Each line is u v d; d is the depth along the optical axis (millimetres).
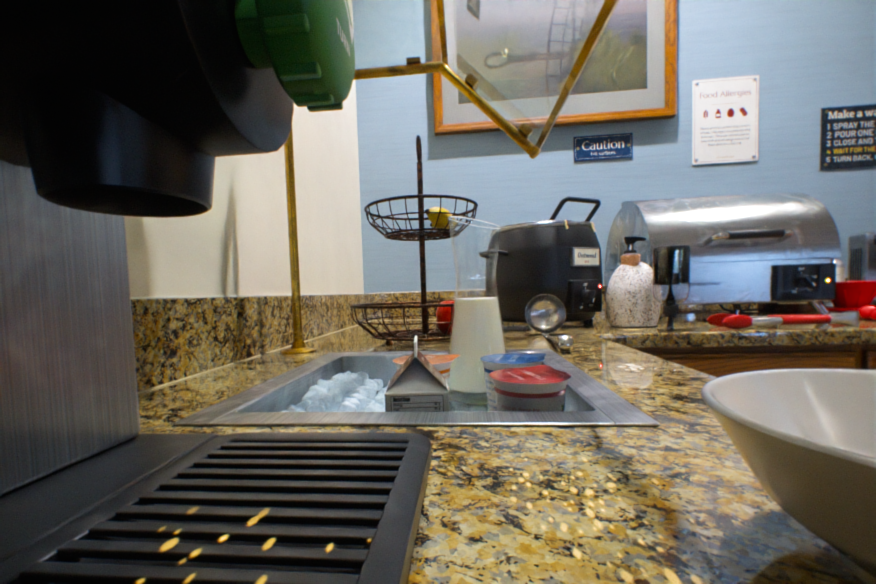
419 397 357
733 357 855
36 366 183
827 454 104
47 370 188
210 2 126
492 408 451
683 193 1428
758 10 1371
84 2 114
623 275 969
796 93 1374
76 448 201
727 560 146
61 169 129
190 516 151
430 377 364
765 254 1006
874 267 1248
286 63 133
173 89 126
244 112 144
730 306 1406
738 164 1405
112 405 222
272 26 124
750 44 1379
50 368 189
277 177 860
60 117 127
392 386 360
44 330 187
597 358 569
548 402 339
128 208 176
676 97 1413
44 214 188
